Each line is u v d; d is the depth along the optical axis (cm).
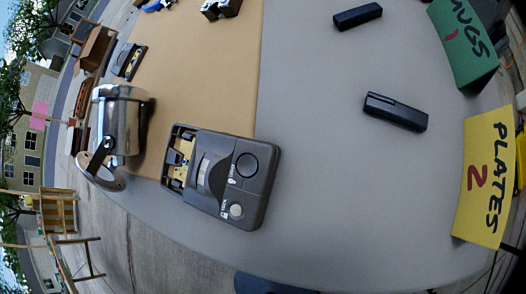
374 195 11.2
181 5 27.1
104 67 137.8
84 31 202.5
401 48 11.6
